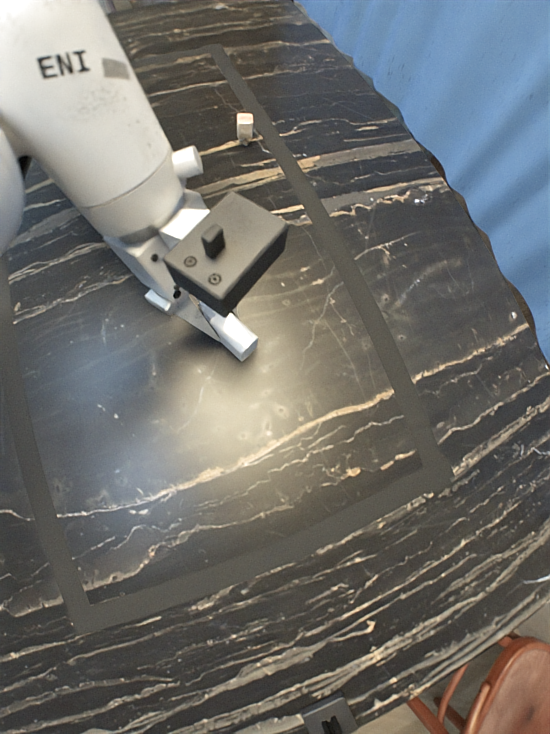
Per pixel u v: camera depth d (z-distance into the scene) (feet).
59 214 1.369
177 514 1.147
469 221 1.562
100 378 1.227
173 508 1.150
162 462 1.183
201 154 1.501
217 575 1.108
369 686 1.043
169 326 1.294
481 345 1.400
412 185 1.575
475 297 1.454
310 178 1.516
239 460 1.209
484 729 1.827
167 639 1.035
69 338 1.249
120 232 0.611
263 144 1.547
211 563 1.117
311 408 1.272
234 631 1.064
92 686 0.962
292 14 1.920
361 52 1.687
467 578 1.167
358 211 1.494
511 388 1.369
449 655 1.088
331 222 1.463
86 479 1.141
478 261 1.506
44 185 1.401
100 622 1.024
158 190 0.569
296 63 1.754
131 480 1.158
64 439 1.164
